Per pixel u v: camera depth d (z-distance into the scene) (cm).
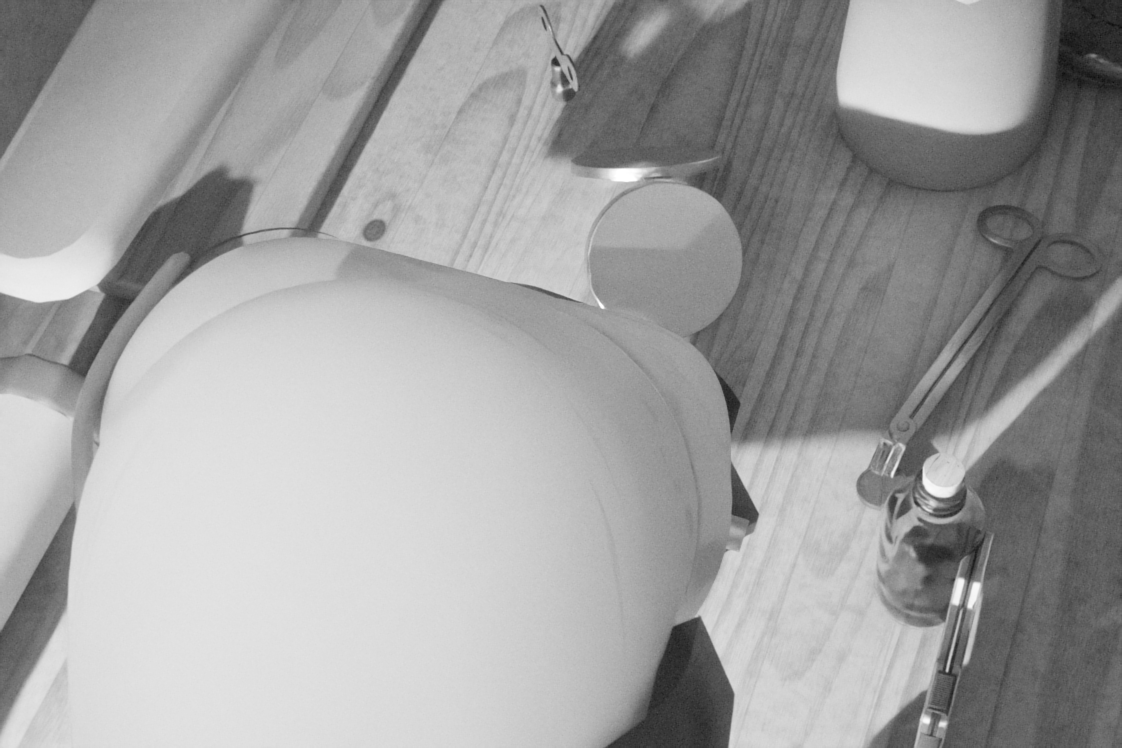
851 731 73.6
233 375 21.7
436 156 92.0
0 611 76.4
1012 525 78.1
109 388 35.5
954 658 69.3
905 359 83.1
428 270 35.8
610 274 83.0
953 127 84.3
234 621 20.5
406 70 95.4
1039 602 76.0
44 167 79.0
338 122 91.7
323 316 22.1
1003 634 75.4
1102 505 78.3
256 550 20.6
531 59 95.1
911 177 87.7
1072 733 72.8
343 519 20.6
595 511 21.8
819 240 87.2
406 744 20.2
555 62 91.6
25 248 76.6
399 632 20.4
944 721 66.8
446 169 91.5
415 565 20.5
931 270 85.7
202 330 23.0
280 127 91.8
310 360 21.5
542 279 87.3
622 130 92.0
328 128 91.5
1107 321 83.4
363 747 20.2
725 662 75.7
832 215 88.0
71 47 83.3
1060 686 73.9
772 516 79.2
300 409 21.2
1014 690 74.0
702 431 34.2
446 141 92.5
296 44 94.9
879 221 87.5
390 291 22.7
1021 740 72.8
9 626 79.3
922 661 75.0
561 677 20.9
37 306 88.8
